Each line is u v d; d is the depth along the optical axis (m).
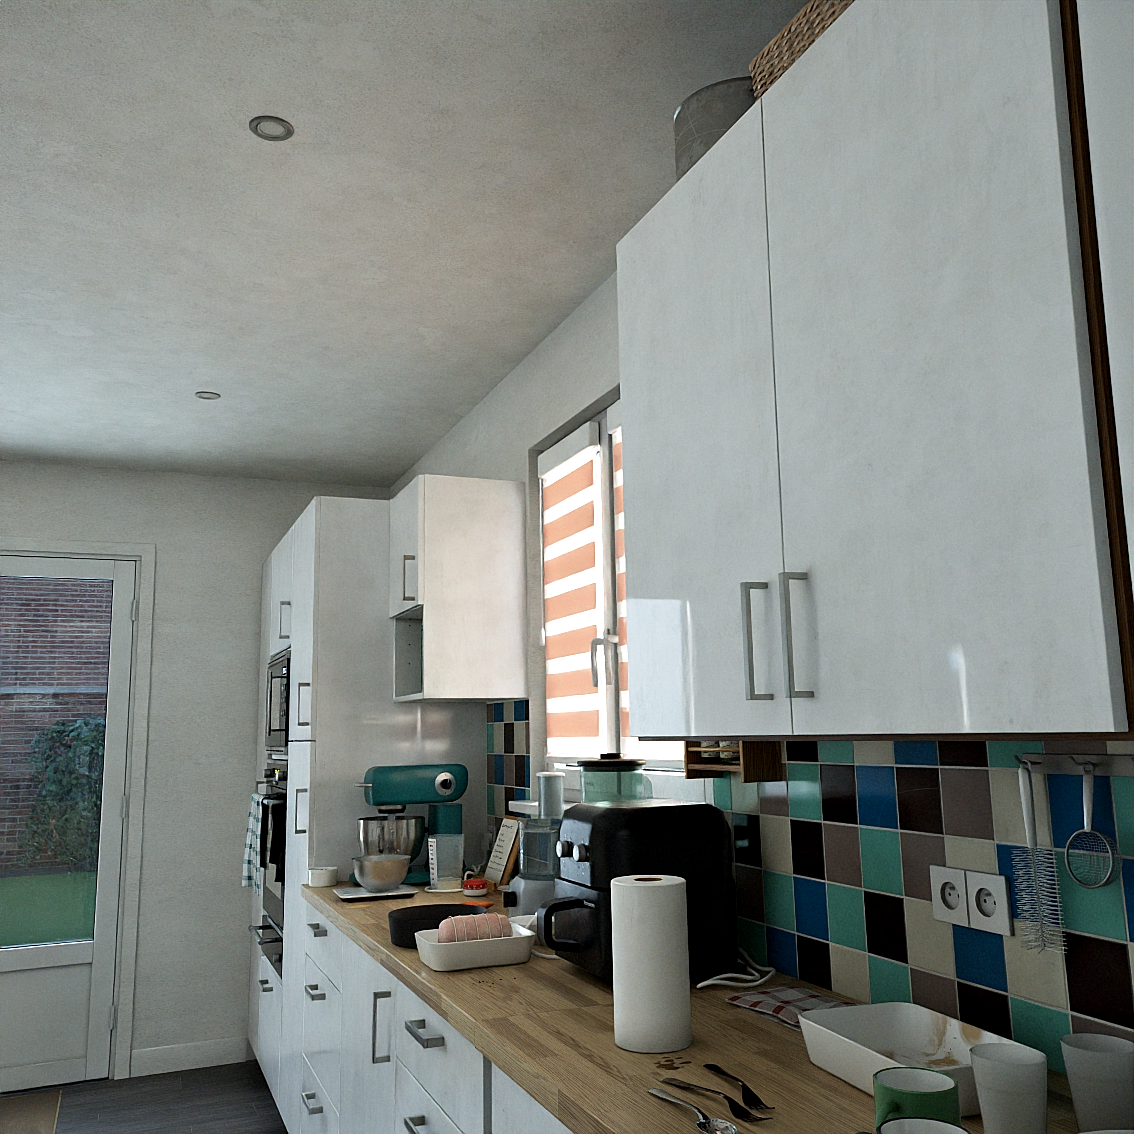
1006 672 1.062
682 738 1.710
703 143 1.842
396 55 1.937
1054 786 1.432
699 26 1.875
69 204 2.453
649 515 1.808
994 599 1.081
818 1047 1.426
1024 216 1.068
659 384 1.795
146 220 2.530
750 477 1.516
